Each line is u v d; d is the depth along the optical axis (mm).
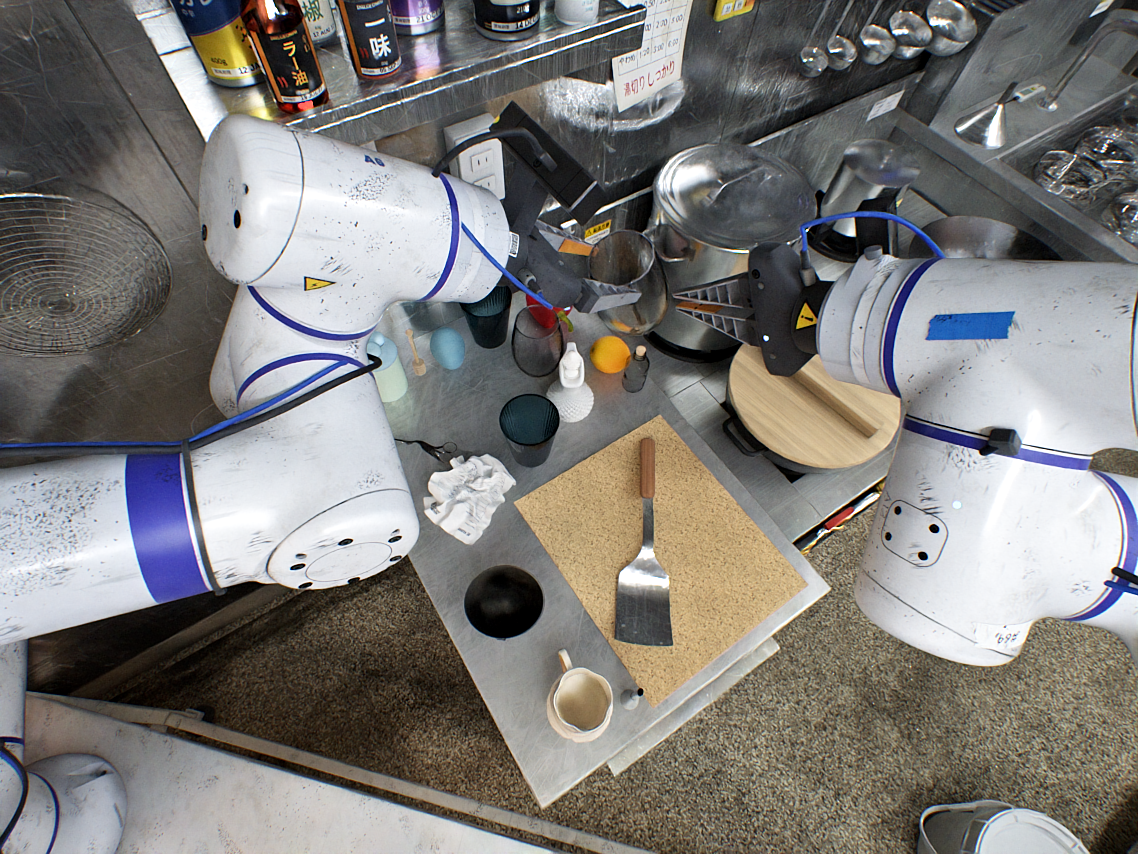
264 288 391
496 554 861
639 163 1094
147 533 324
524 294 1115
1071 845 1165
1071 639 1594
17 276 661
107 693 1476
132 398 867
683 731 1462
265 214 325
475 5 583
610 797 1389
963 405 348
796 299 468
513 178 473
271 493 352
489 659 789
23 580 301
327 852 829
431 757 1422
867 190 1246
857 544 1716
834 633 1588
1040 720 1492
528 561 857
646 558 833
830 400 1033
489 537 874
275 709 1467
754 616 821
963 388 349
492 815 1197
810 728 1472
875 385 419
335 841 835
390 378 938
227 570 352
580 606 827
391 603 1602
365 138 553
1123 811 1398
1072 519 340
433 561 854
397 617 1584
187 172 677
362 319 425
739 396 1052
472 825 853
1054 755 1454
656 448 950
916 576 366
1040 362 320
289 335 411
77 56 549
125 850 825
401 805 859
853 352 412
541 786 718
